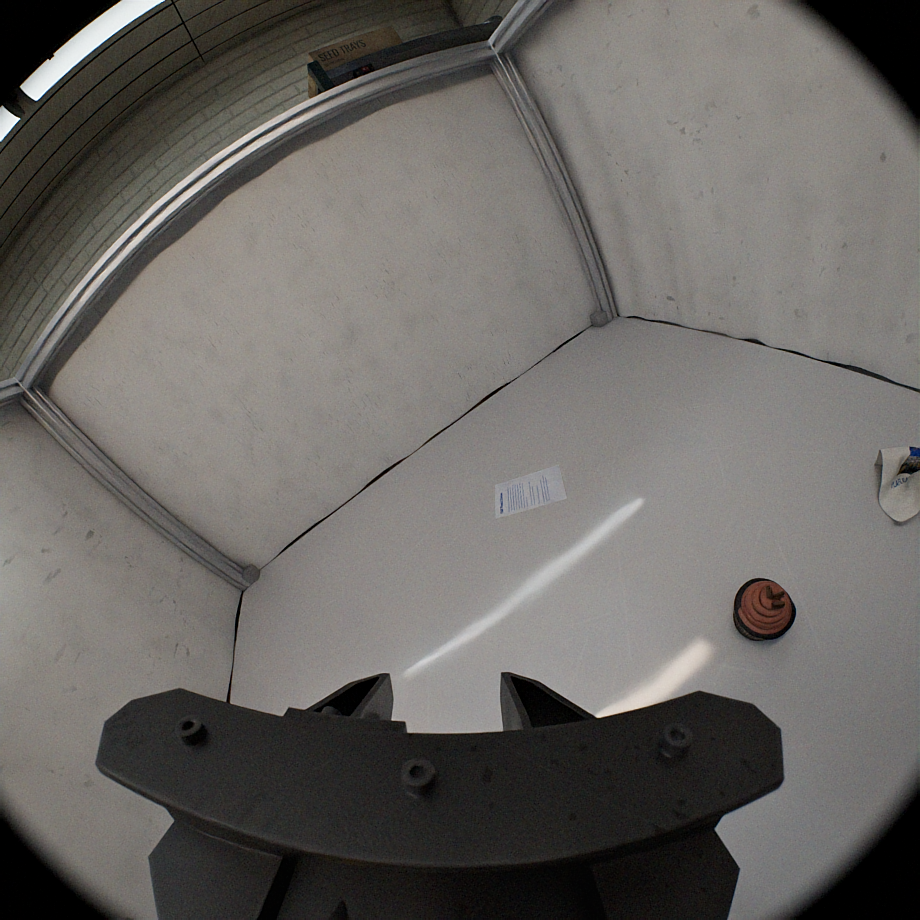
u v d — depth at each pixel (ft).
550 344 2.748
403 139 1.574
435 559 1.752
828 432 0.934
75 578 1.124
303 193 1.555
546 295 2.532
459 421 2.698
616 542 1.282
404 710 1.158
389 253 1.969
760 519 0.949
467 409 2.742
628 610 1.048
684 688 0.741
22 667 0.614
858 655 0.454
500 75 1.430
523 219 2.149
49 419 1.280
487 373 2.685
